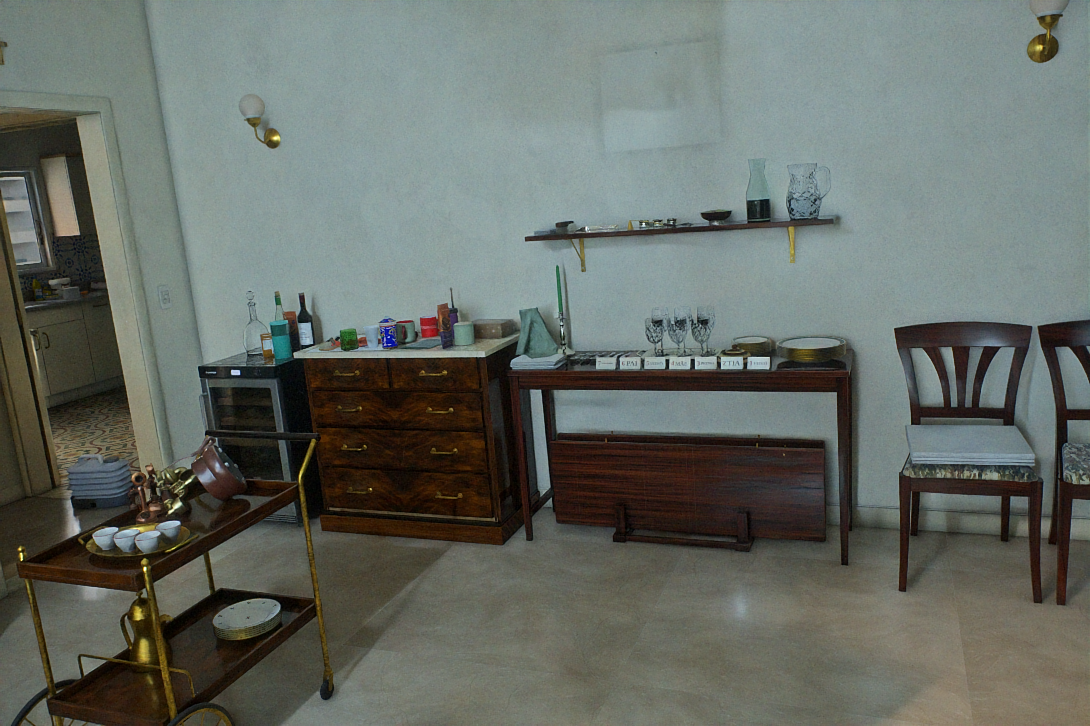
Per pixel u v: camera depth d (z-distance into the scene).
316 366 4.121
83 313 7.965
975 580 3.281
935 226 3.487
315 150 4.420
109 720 2.292
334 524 4.274
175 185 4.780
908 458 3.379
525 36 3.910
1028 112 3.290
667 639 3.046
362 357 3.993
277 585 3.737
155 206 4.661
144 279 4.592
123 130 4.468
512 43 3.938
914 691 2.637
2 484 5.124
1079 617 2.969
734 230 3.770
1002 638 2.881
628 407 4.121
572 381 3.740
